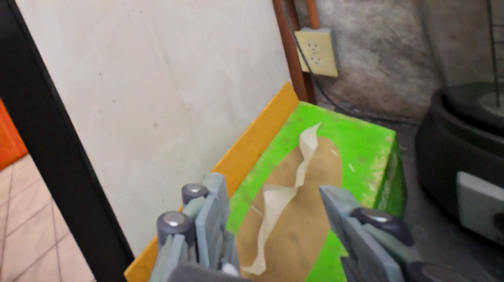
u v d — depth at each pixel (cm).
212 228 9.0
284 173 30.6
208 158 41.4
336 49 49.0
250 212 27.6
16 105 25.7
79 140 30.1
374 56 44.5
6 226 149.2
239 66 46.5
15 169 204.5
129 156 33.0
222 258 10.1
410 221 30.1
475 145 25.2
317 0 49.2
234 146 32.1
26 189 175.5
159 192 35.7
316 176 29.0
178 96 38.0
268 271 22.4
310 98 56.7
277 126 37.2
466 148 25.9
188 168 38.9
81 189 29.3
